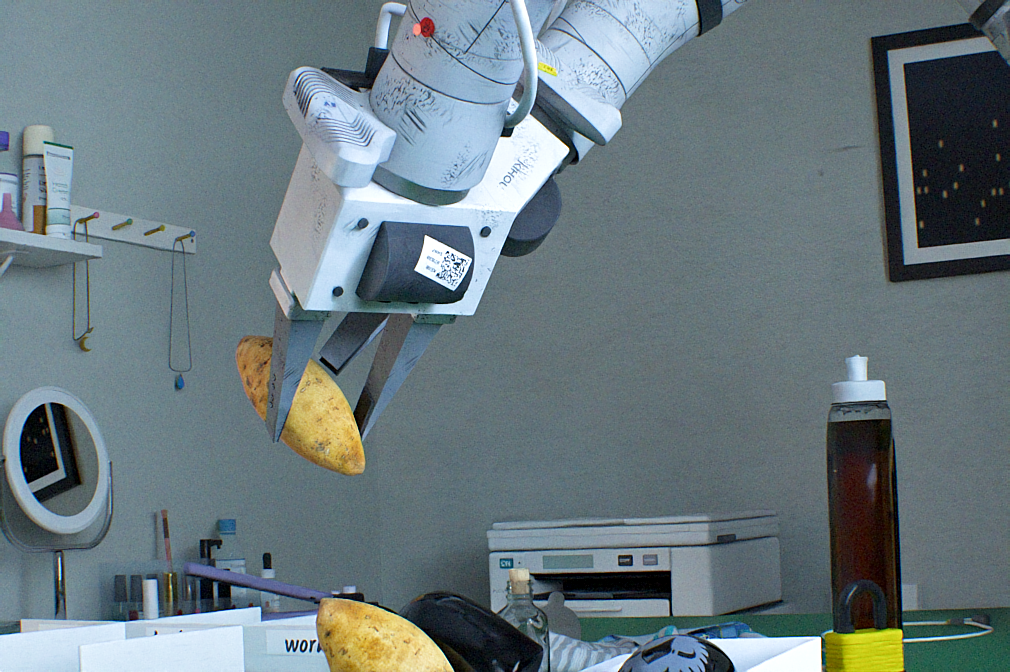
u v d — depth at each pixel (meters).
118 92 2.427
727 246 2.688
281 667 1.021
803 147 2.632
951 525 2.468
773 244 2.648
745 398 2.655
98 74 2.388
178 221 2.537
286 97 0.850
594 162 2.821
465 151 0.837
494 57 0.808
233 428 2.622
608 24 1.007
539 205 0.994
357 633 0.693
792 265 2.629
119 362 2.386
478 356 2.910
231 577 2.166
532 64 0.799
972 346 2.472
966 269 2.464
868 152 2.576
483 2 0.793
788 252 2.634
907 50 2.545
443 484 2.928
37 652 0.999
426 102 0.821
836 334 2.584
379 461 2.999
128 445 2.389
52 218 2.126
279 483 2.722
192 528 2.506
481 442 2.895
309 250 0.863
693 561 2.272
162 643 0.959
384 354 0.965
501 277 2.897
